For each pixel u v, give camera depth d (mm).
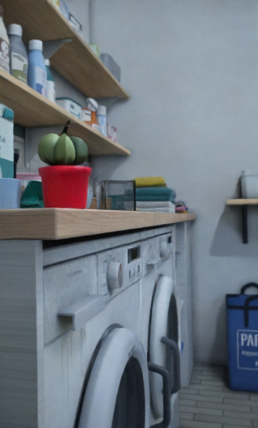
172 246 1650
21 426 478
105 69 2022
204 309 2382
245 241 2316
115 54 2541
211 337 2370
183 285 2069
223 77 2366
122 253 880
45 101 1345
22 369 478
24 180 1395
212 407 1832
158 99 2466
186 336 2063
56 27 1564
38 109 1428
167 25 2456
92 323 699
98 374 667
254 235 2312
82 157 624
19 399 479
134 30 2510
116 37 2541
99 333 735
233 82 2351
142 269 1088
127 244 947
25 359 477
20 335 480
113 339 748
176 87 2438
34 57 1485
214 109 2378
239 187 2336
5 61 1263
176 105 2437
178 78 2435
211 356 2369
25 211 475
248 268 2319
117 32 2539
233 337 1998
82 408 630
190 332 2241
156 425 948
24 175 1393
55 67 1980
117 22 2540
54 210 466
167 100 2452
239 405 1846
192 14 2417
